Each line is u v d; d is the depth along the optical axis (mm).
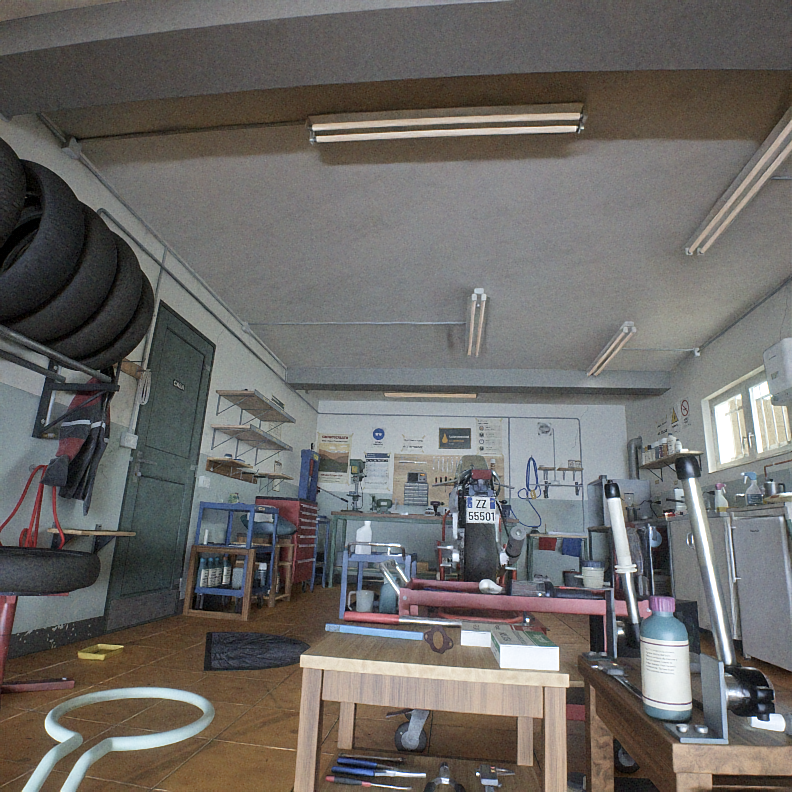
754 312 3737
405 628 978
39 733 1413
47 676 1940
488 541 2918
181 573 3583
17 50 1731
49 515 2364
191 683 2024
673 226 2894
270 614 3825
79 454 2461
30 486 2251
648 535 1505
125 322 2061
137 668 2177
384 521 6601
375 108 2197
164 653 2462
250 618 3599
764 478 3538
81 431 2390
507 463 6703
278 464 5570
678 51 1630
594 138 2290
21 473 2200
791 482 3269
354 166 2567
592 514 6355
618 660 935
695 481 657
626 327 4180
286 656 2556
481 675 693
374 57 1736
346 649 775
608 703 769
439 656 759
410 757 928
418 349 5082
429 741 1589
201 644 2711
